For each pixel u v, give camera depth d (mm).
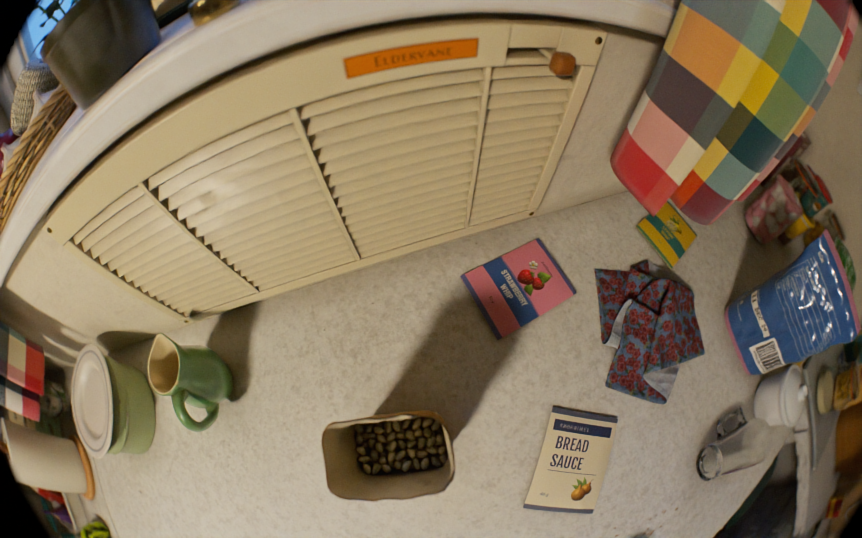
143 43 76
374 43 132
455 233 344
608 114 273
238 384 305
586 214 433
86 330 216
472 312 360
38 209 61
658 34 154
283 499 244
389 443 229
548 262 387
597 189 420
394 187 247
